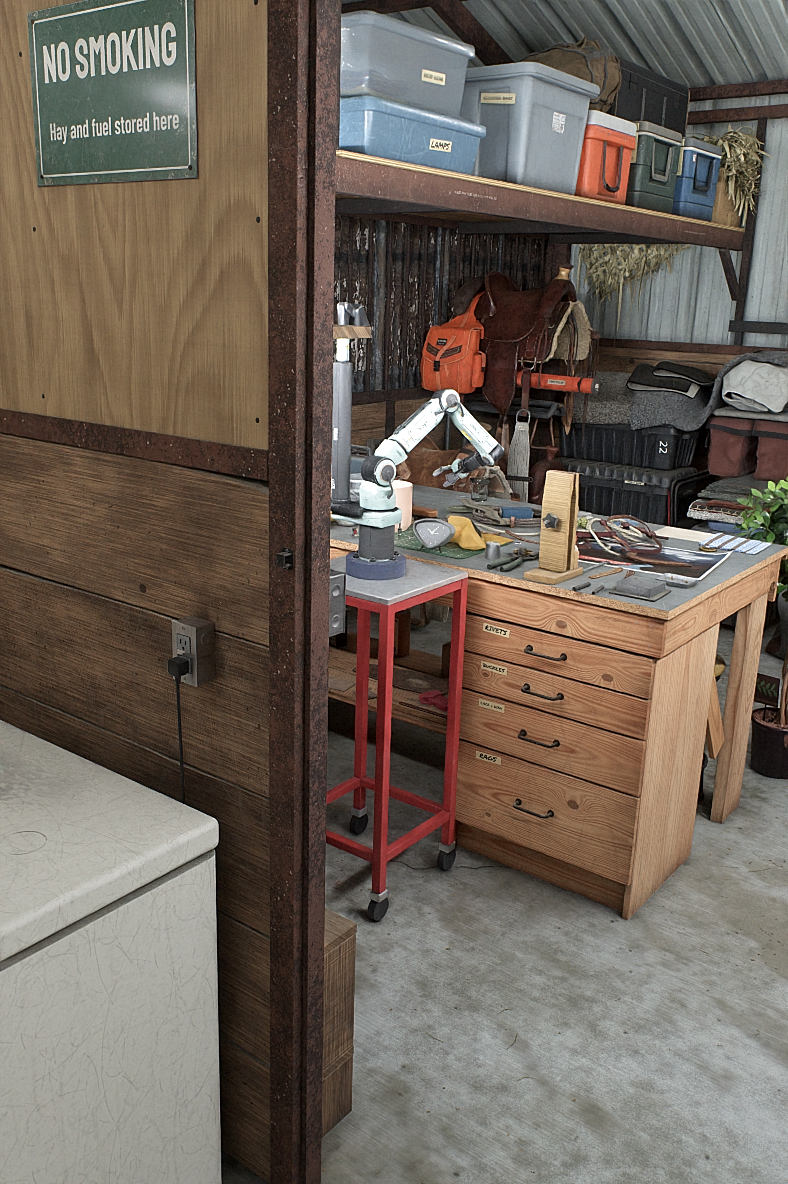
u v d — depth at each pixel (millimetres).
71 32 1723
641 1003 2633
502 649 3030
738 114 5929
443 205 3675
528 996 2645
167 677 1927
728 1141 2208
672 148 5116
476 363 5619
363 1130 2206
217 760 1887
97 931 1584
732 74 5824
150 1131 1771
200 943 1780
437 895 3076
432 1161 2133
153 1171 1798
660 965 2786
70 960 1552
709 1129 2239
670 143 5065
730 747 3473
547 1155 2157
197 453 1747
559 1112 2272
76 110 1755
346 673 3991
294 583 1672
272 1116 2006
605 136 4538
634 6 5395
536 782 3054
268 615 1729
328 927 2110
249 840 1882
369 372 5550
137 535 1895
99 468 1922
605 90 4891
